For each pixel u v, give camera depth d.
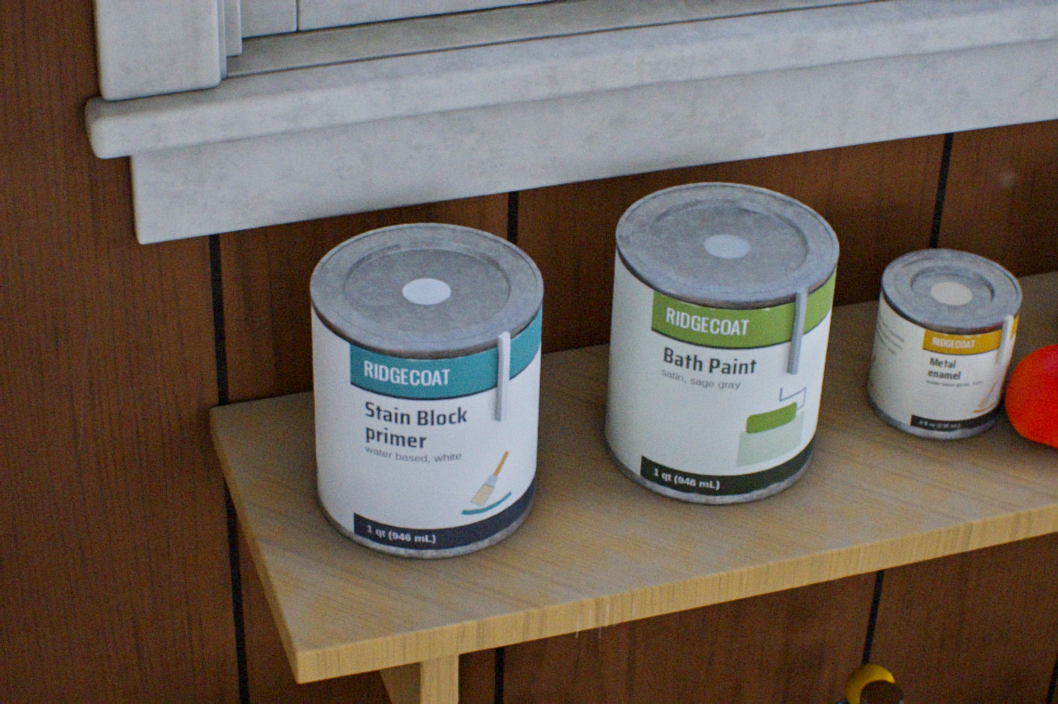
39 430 1.130
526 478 1.069
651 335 1.056
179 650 1.244
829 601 1.389
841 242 1.226
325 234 1.118
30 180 1.047
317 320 1.017
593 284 1.189
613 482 1.110
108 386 1.128
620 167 1.136
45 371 1.111
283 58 1.064
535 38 1.091
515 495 1.063
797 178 1.191
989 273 1.147
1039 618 1.466
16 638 1.202
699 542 1.073
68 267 1.081
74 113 1.035
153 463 1.165
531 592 1.040
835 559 1.074
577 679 1.357
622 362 1.085
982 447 1.142
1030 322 1.240
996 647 1.469
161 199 1.062
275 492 1.095
